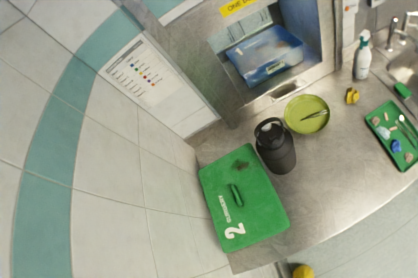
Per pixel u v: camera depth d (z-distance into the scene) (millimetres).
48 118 287
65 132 318
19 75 237
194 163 880
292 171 692
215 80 650
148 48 503
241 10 458
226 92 711
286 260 1243
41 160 242
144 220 412
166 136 757
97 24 389
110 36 432
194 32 483
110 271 256
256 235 549
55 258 184
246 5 447
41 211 203
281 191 680
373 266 883
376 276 833
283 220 531
